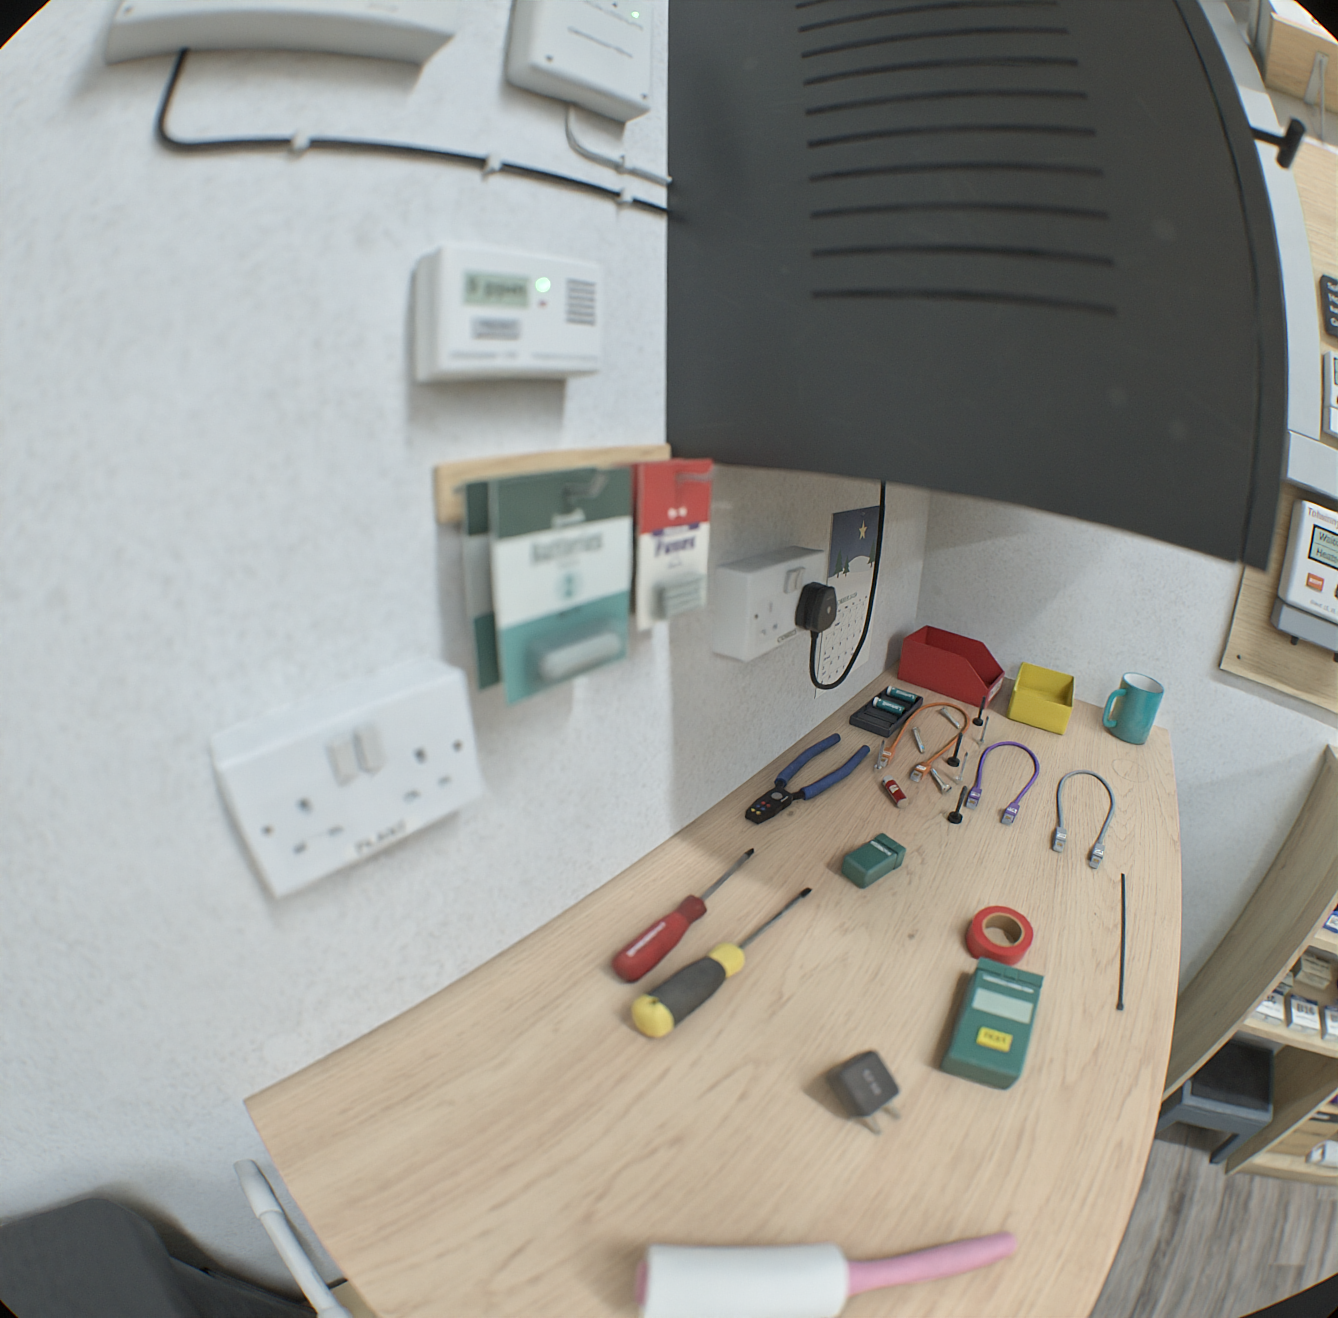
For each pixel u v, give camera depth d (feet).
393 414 0.866
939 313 0.860
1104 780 2.078
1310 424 1.295
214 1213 0.717
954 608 3.259
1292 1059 1.633
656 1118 1.006
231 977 0.832
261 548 0.760
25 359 0.327
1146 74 0.314
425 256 0.742
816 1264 0.567
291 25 0.295
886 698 2.861
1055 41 0.388
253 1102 0.847
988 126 0.601
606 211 1.013
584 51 0.675
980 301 0.799
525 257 0.820
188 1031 0.743
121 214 0.343
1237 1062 1.928
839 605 2.457
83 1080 0.503
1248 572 1.899
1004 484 0.908
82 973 0.552
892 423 1.012
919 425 0.978
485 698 1.211
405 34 0.436
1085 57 0.374
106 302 0.402
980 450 0.916
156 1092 0.656
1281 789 1.971
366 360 0.789
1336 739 1.648
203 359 0.574
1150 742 2.368
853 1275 0.555
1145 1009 1.049
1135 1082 0.854
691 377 1.276
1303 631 1.624
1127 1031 1.006
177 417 0.577
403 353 0.835
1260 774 2.074
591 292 0.950
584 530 1.040
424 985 1.258
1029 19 0.382
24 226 0.208
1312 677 1.710
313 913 0.979
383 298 0.762
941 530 3.157
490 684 1.115
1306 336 1.117
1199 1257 0.990
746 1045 1.189
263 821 0.756
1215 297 0.491
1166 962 1.172
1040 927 1.429
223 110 0.361
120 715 0.617
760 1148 0.927
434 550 1.020
